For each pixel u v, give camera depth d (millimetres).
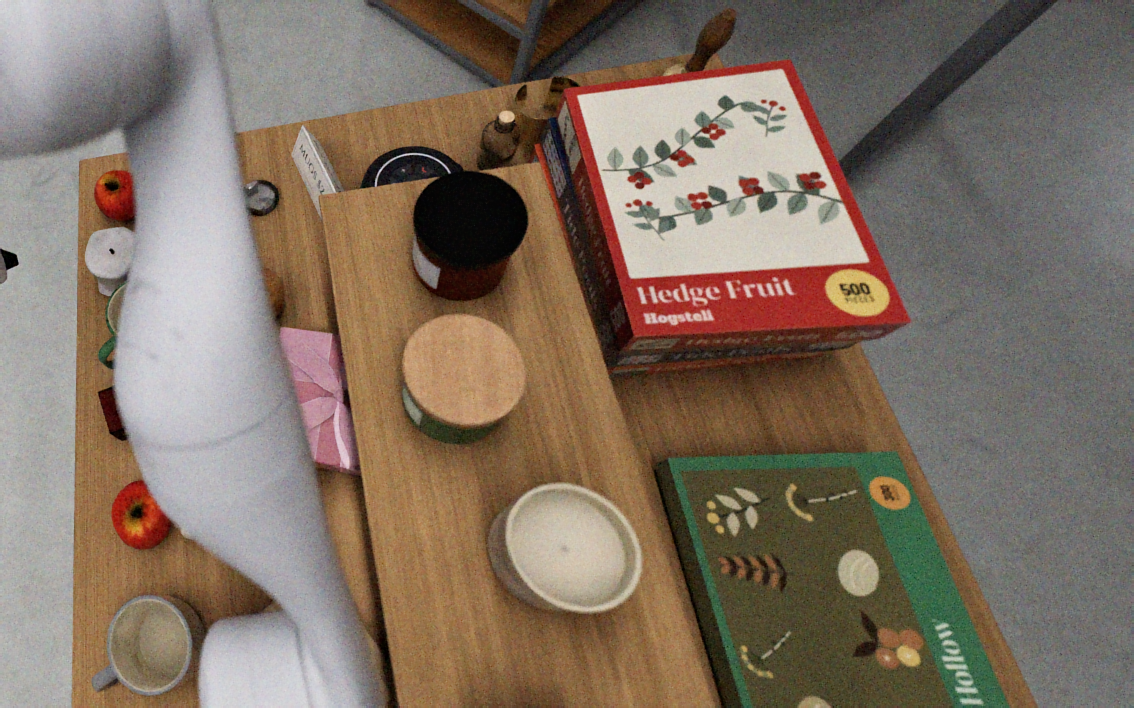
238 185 341
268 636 453
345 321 667
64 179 1981
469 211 582
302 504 377
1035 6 813
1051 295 1284
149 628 769
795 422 698
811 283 608
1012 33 1258
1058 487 1175
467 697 526
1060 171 1360
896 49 1534
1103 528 1140
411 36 1875
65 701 1434
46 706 1439
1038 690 1085
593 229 699
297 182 954
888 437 674
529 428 589
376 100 1822
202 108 327
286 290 895
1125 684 1064
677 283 636
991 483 1199
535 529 503
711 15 1678
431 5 1822
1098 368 1224
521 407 597
